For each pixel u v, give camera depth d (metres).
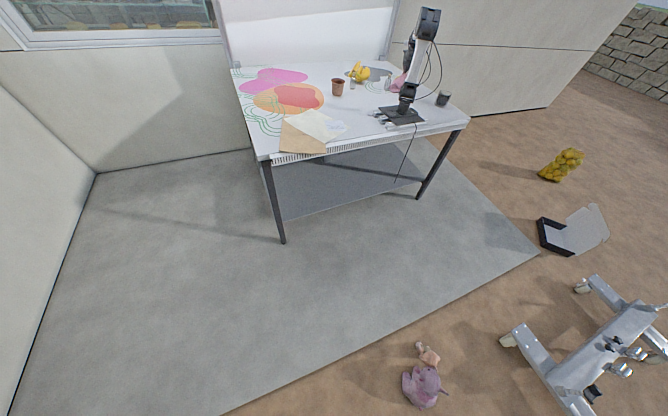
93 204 1.585
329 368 1.139
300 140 0.968
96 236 1.429
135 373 1.013
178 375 1.029
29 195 1.200
